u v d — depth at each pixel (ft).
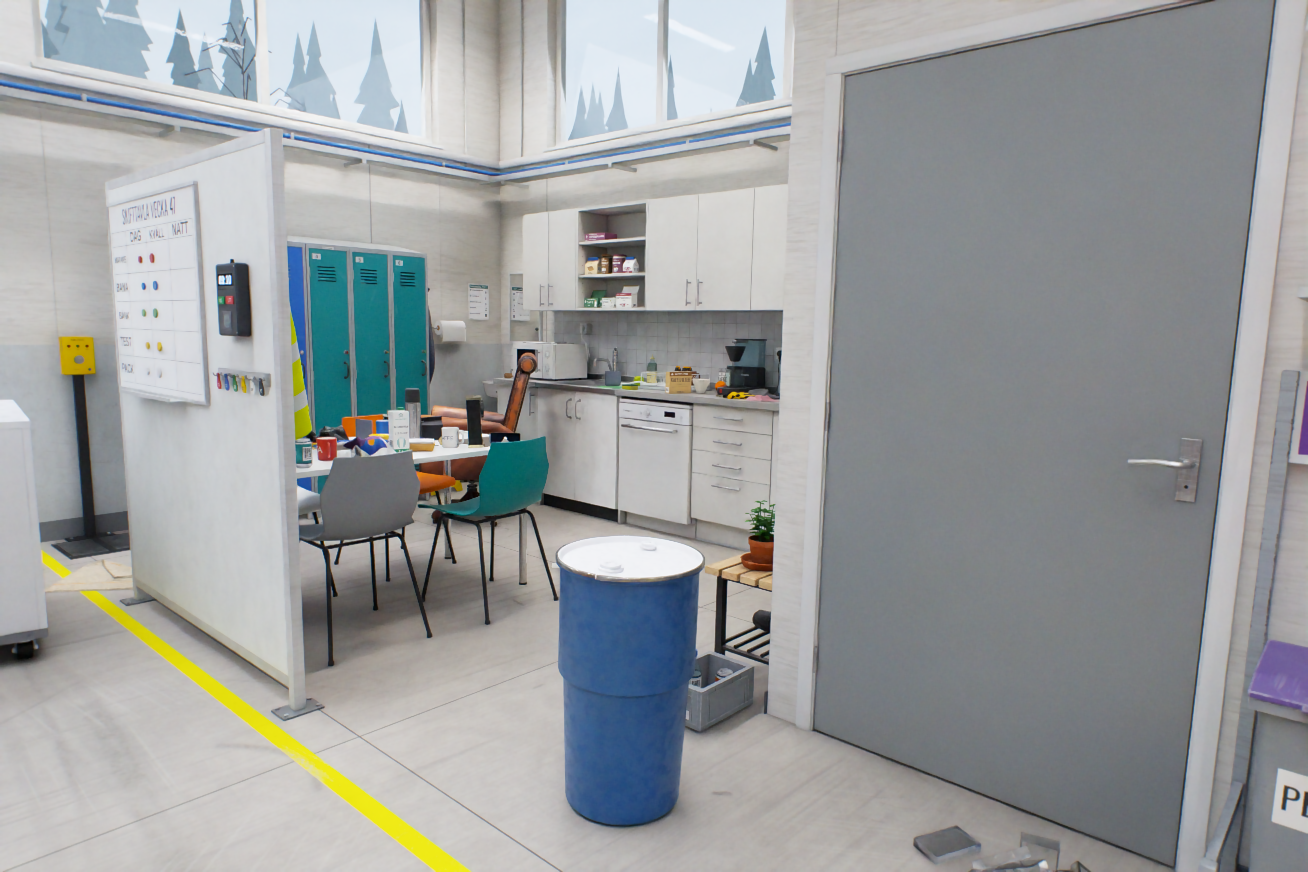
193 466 10.543
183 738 8.576
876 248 7.999
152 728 8.772
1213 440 6.313
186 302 10.096
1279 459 5.939
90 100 15.540
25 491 10.066
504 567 14.834
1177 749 6.664
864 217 8.053
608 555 7.428
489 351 23.229
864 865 6.749
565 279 19.893
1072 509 7.029
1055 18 6.731
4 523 9.970
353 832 7.053
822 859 6.815
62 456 15.983
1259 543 6.176
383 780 7.863
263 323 8.802
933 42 7.404
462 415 18.934
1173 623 6.602
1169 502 6.545
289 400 8.744
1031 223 7.041
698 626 12.086
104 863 6.591
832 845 7.003
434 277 21.668
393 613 12.380
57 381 15.795
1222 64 6.067
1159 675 6.702
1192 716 6.621
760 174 17.234
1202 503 6.397
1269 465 6.093
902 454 8.012
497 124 22.621
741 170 17.540
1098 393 6.815
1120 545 6.807
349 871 6.552
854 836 7.134
